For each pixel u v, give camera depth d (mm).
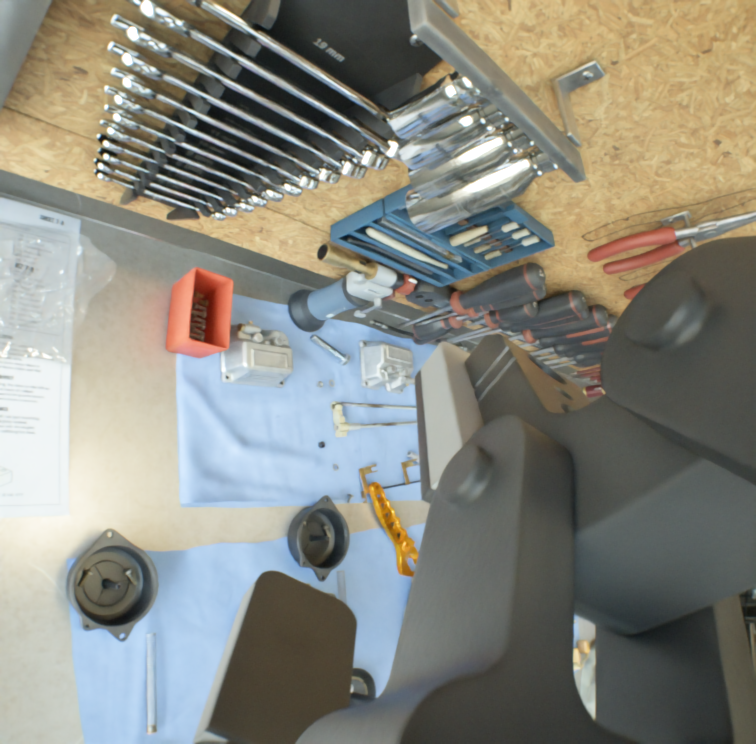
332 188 425
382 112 304
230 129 313
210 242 529
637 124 351
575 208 469
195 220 456
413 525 714
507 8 256
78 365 434
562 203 460
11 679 343
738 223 443
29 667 354
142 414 470
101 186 391
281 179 358
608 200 455
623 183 428
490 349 71
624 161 396
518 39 278
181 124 305
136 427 463
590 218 487
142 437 466
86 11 237
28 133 319
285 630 92
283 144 359
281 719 76
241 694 76
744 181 419
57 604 381
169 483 477
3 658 343
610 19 261
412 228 467
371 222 453
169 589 453
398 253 513
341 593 599
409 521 710
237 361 529
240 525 523
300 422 605
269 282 611
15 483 377
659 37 272
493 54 290
